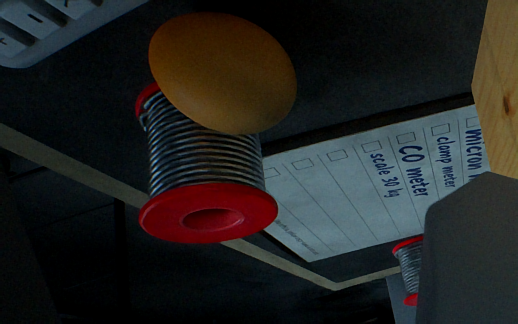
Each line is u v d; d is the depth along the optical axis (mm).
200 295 3424
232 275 3208
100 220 2071
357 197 376
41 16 145
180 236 229
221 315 4066
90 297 2893
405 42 234
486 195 59
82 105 210
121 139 241
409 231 480
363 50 232
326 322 5251
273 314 4489
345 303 4805
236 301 3794
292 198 348
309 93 251
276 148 285
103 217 2055
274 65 183
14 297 65
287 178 319
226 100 175
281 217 373
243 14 191
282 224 386
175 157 204
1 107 194
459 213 50
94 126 226
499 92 222
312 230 414
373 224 438
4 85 184
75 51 181
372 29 220
